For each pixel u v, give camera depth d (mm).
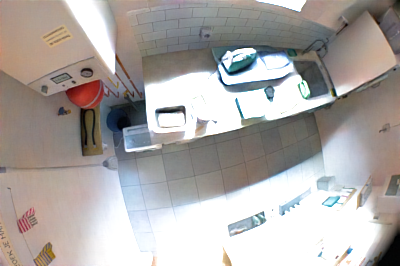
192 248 1344
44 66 350
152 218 1445
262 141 1759
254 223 1415
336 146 1434
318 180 1579
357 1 333
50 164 579
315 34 864
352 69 729
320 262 348
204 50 1005
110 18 523
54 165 612
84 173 912
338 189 1185
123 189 1521
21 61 266
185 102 892
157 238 1368
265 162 1684
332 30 764
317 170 1657
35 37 231
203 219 1472
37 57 297
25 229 211
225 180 1612
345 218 619
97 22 390
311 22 724
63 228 470
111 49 539
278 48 1077
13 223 179
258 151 1720
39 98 572
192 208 1506
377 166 613
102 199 1041
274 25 803
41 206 396
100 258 613
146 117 1770
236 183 1605
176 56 979
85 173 925
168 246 1341
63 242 407
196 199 1539
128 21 643
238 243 1207
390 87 436
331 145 1542
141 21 663
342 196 941
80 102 800
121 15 591
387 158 464
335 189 1240
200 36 843
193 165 1648
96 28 386
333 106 1470
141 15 624
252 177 1628
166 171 1614
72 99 766
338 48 832
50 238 339
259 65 911
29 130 468
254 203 1534
